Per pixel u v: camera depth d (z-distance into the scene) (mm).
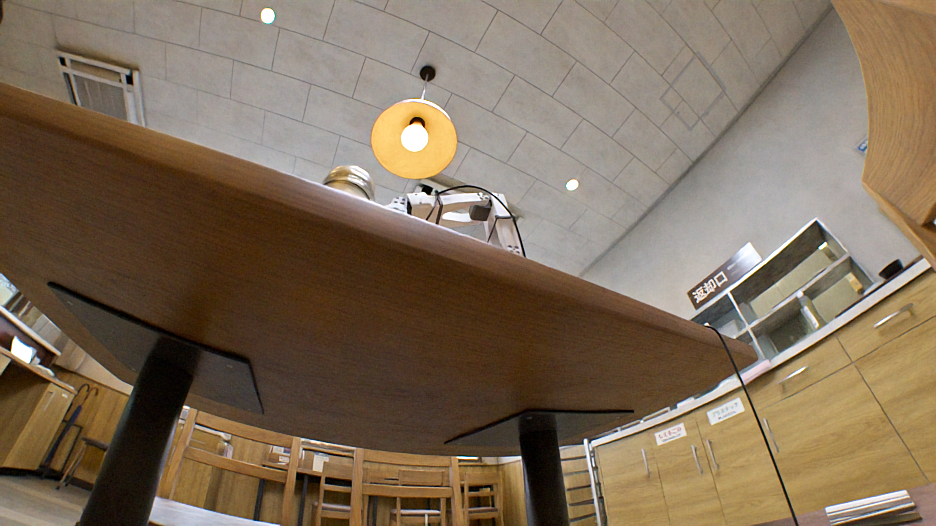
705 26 1374
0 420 828
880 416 510
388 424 460
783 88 1425
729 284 1686
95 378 1771
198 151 133
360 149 2119
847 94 997
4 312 958
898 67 98
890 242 772
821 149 1171
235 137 1940
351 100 1845
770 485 777
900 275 549
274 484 2187
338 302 199
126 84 1426
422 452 709
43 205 118
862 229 916
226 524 436
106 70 1317
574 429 540
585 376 320
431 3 1432
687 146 2062
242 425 814
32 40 979
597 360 288
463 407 383
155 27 1237
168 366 294
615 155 2169
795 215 1317
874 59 114
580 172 2293
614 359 291
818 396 746
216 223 145
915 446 383
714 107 1788
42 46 1035
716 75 1602
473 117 1975
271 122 1896
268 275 178
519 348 254
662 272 2272
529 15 1479
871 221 873
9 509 509
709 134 1961
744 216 1677
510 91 1839
